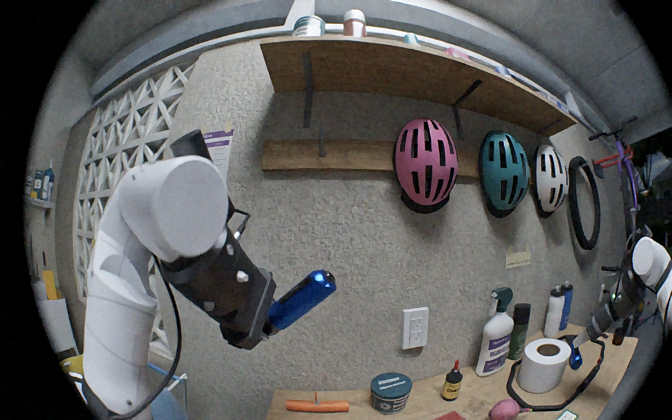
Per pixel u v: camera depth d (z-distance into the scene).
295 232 0.497
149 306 0.083
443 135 0.449
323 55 0.407
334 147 0.514
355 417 0.334
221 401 0.386
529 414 0.186
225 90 0.517
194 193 0.104
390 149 0.532
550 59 0.887
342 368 0.464
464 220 0.557
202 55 0.522
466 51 0.645
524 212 0.596
